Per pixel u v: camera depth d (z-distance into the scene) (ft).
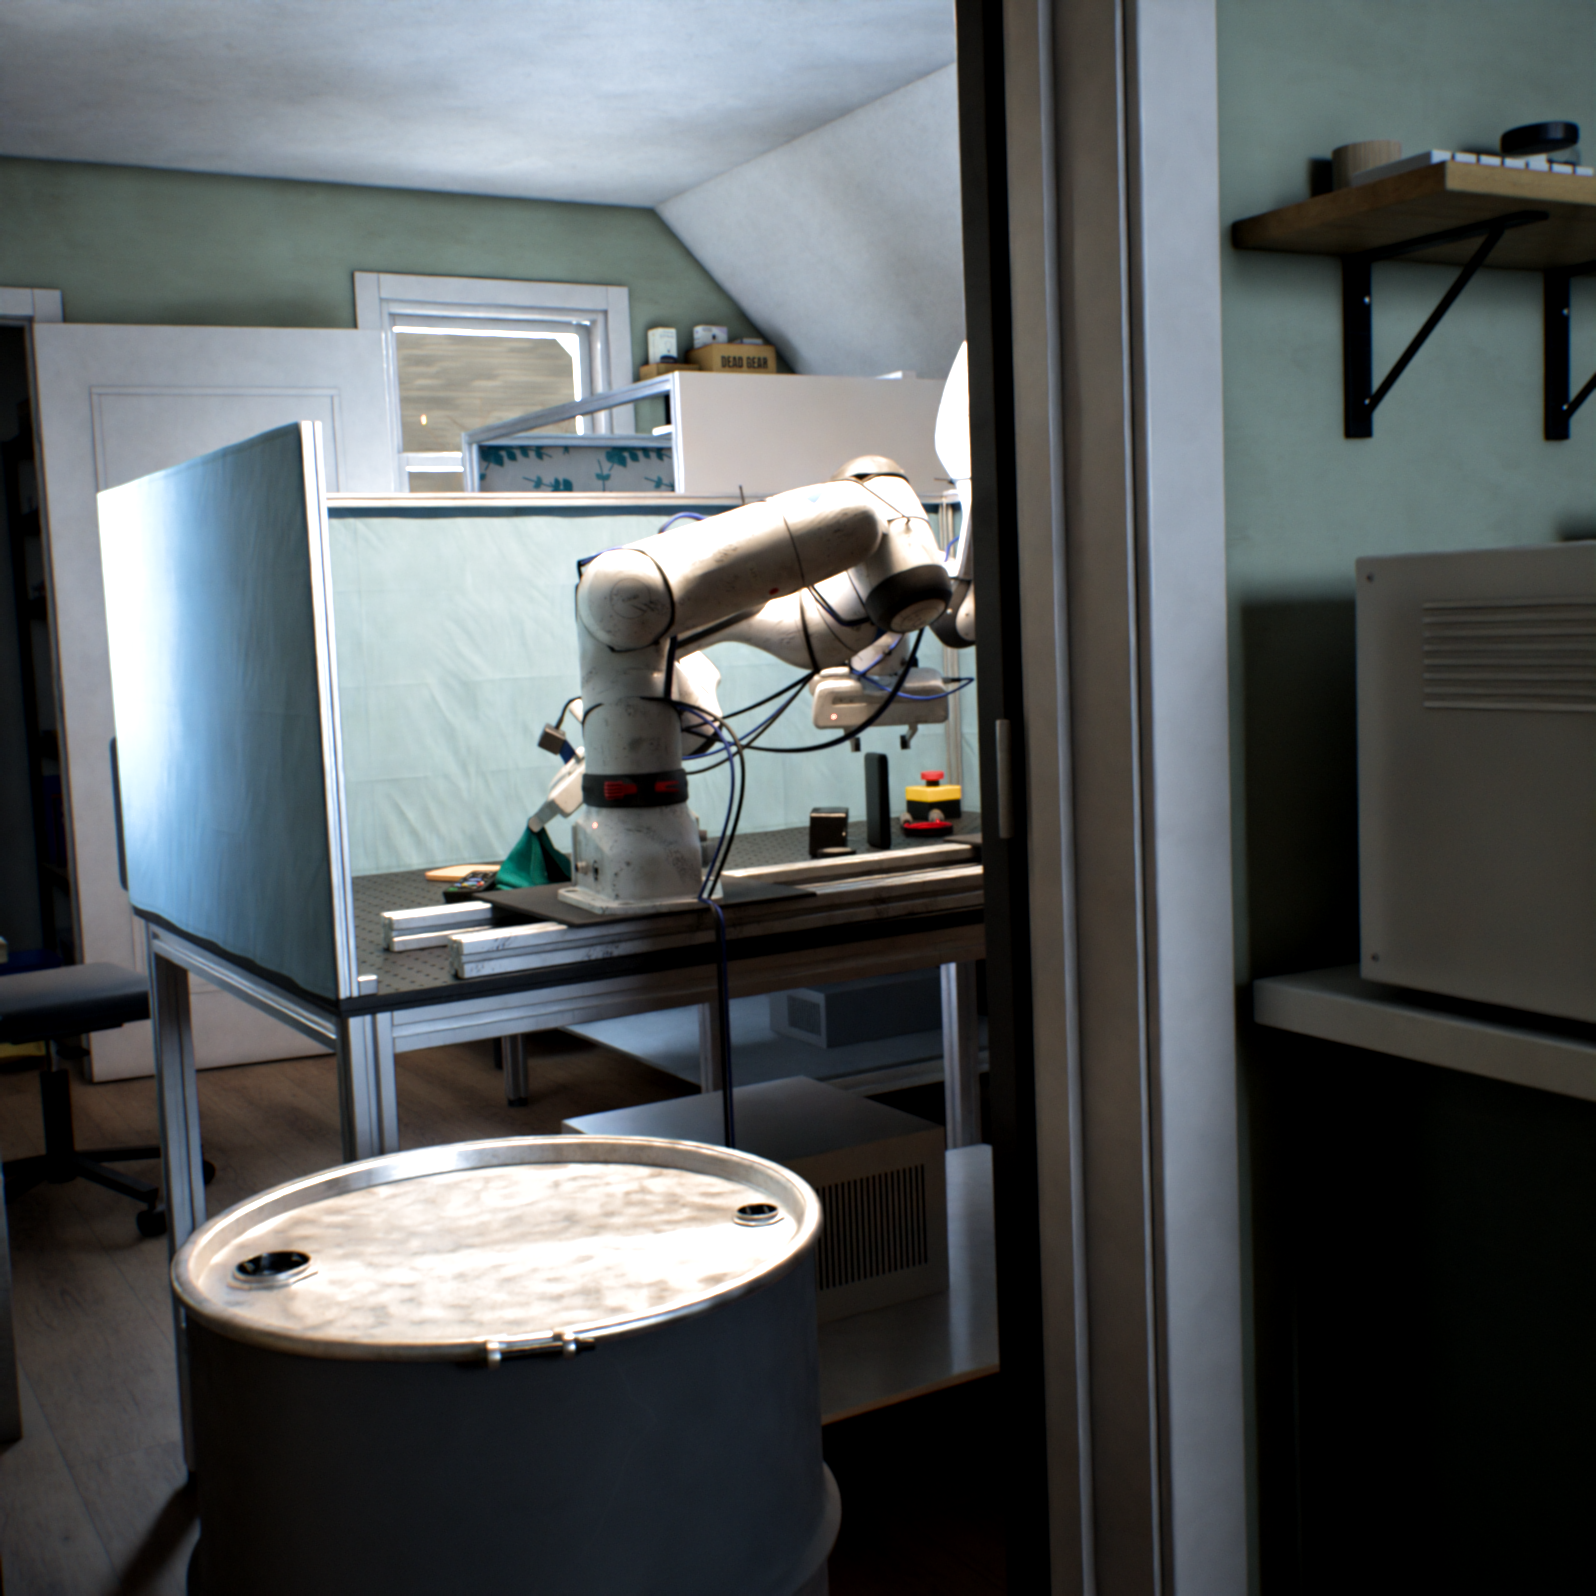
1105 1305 4.600
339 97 14.685
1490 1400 4.222
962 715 10.839
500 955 6.381
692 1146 5.194
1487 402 4.843
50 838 20.883
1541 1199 4.054
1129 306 4.247
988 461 4.712
